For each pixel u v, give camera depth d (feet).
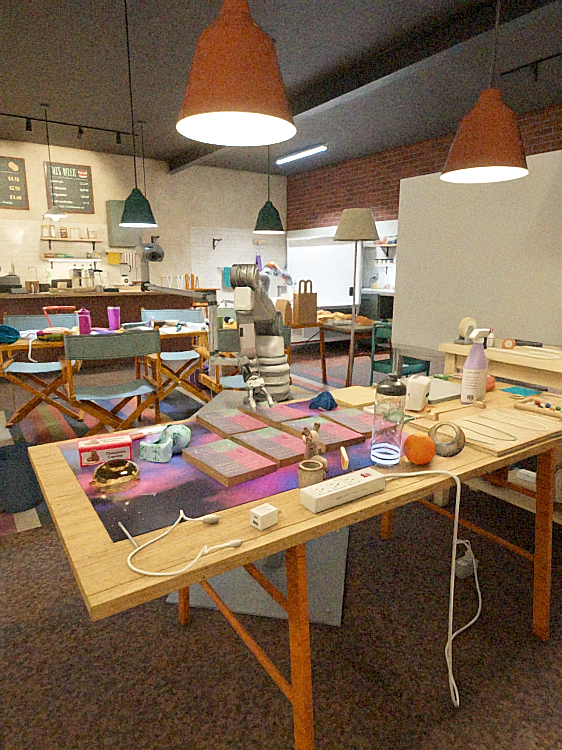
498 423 4.899
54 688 4.675
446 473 3.749
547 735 4.233
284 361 5.946
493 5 10.706
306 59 13.712
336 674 4.855
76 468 3.856
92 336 9.355
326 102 15.317
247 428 4.616
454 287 9.415
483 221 8.759
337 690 4.671
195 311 14.993
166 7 11.010
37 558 6.754
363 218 10.976
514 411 5.316
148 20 11.596
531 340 8.315
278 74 3.332
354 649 5.175
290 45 12.855
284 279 25.042
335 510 3.226
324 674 4.855
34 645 5.204
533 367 6.585
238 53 3.155
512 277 8.450
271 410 5.201
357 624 5.539
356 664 4.979
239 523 3.055
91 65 14.208
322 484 3.363
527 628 5.493
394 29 11.961
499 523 7.757
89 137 22.122
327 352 23.364
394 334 10.808
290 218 31.490
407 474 3.737
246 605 5.776
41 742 4.144
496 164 4.764
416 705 4.516
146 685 4.715
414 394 5.406
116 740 4.165
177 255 28.206
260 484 3.590
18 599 5.921
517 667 4.954
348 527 7.610
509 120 4.810
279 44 12.801
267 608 5.728
